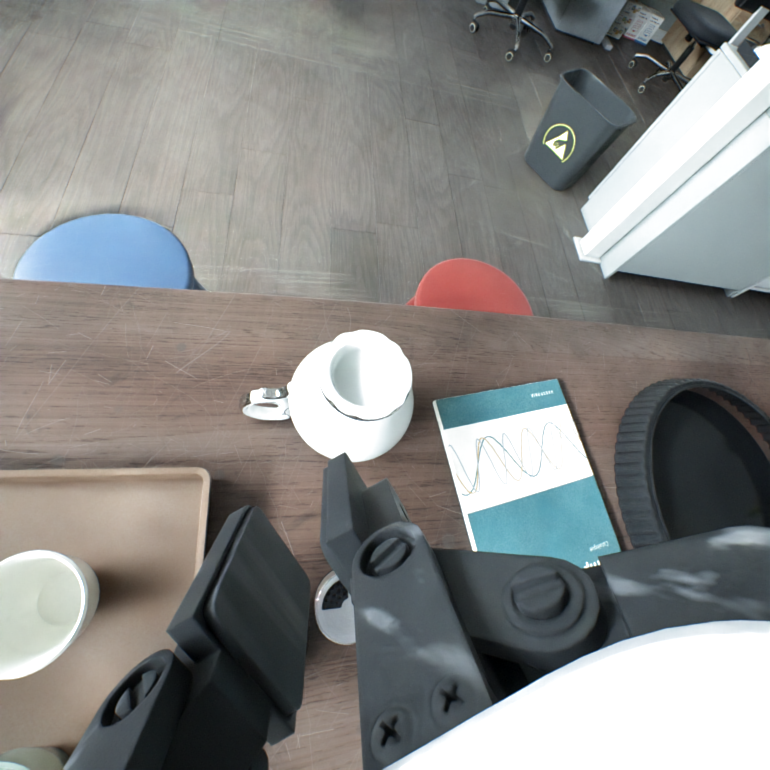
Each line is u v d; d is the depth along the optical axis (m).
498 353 0.366
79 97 1.243
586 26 2.395
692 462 0.379
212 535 0.249
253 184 1.289
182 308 0.302
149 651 0.214
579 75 1.499
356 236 1.316
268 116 1.434
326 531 0.058
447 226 1.450
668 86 2.628
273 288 1.157
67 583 0.211
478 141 1.719
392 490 0.082
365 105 1.610
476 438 0.317
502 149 1.745
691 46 2.281
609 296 1.547
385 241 1.341
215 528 0.251
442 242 1.411
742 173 1.060
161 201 1.171
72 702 0.196
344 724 0.228
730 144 1.070
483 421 0.325
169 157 1.243
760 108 0.966
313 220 1.295
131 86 1.320
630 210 1.343
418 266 1.336
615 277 1.605
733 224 1.278
